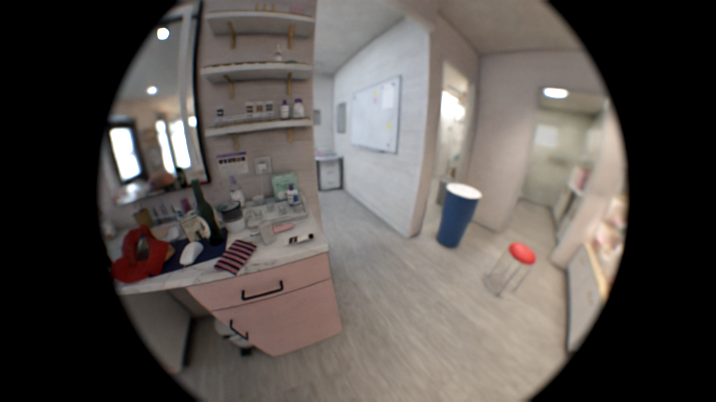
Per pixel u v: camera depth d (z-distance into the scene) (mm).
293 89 595
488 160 1765
